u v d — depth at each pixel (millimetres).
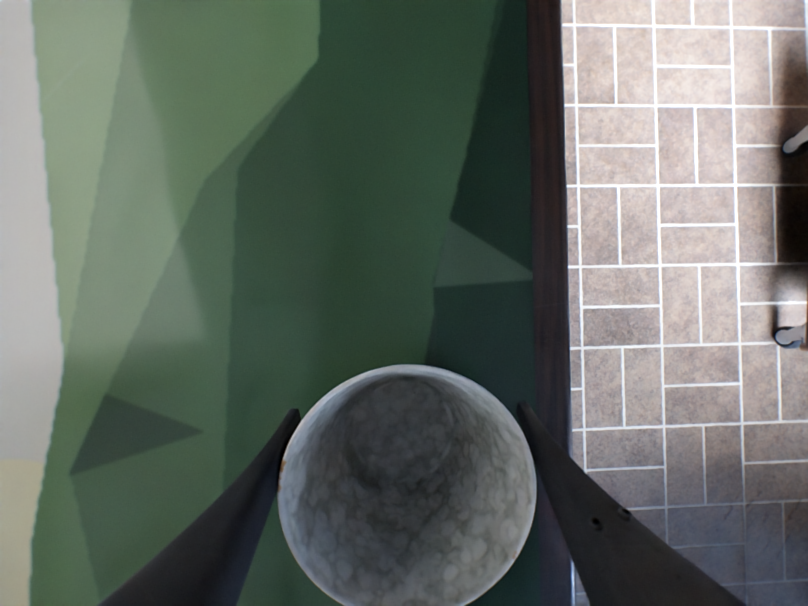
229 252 163
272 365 164
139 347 161
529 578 169
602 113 1082
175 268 162
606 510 82
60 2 160
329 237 165
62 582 158
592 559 75
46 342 159
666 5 1095
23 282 159
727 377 1095
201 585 70
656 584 67
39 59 160
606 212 1080
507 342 169
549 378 171
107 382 160
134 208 161
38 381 159
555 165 172
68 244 160
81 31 161
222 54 164
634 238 1084
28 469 158
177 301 162
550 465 97
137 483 160
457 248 168
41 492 158
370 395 154
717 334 1094
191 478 162
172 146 162
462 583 109
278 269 164
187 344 162
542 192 172
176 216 162
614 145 1083
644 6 1092
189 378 162
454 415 155
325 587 103
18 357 158
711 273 1095
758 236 1103
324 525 117
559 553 171
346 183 166
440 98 168
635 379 1080
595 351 1075
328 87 166
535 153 172
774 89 1110
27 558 158
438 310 168
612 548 74
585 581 78
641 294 1084
